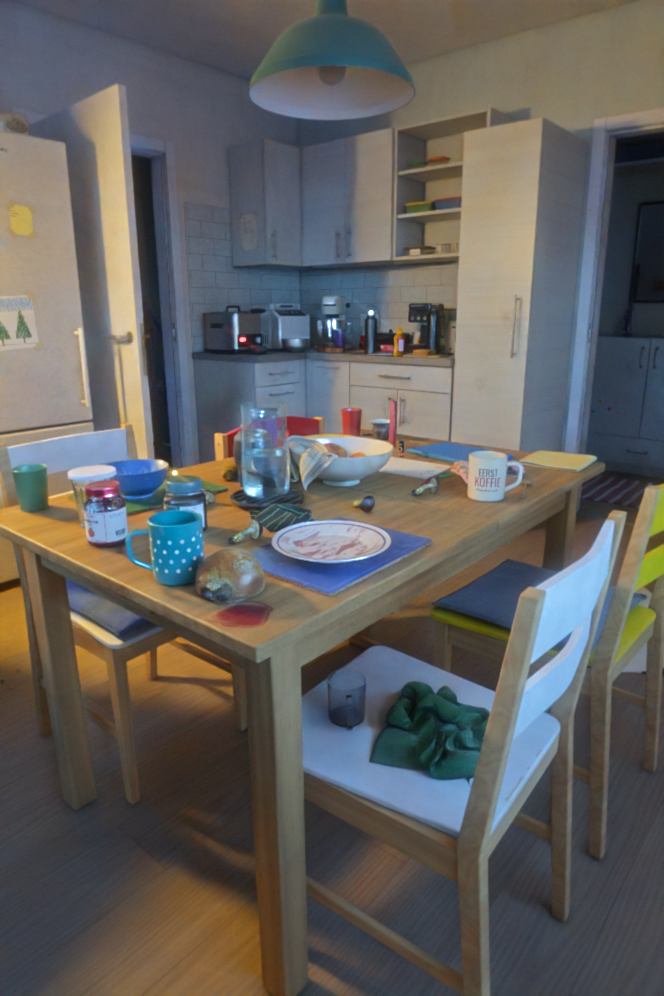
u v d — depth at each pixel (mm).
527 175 2894
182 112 3684
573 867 1343
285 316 4105
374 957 1155
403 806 923
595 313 3427
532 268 2978
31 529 1210
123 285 2786
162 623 1056
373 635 2347
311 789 1018
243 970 1132
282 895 992
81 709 1466
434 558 1078
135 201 4806
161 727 1825
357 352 3943
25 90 3016
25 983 1103
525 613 709
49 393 2724
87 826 1463
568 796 1150
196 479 1170
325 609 876
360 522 1221
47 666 1407
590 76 3133
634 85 3018
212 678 2074
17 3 2907
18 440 2658
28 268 2559
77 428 2852
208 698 1965
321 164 3918
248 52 3553
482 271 3141
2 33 2888
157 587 949
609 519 991
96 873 1336
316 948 1173
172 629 1039
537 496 1407
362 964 1142
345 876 1330
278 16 3113
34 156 2492
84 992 1089
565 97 3232
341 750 1045
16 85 2981
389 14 3098
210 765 1669
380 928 1005
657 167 4254
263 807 964
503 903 1262
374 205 3740
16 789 1578
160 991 1093
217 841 1423
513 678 738
